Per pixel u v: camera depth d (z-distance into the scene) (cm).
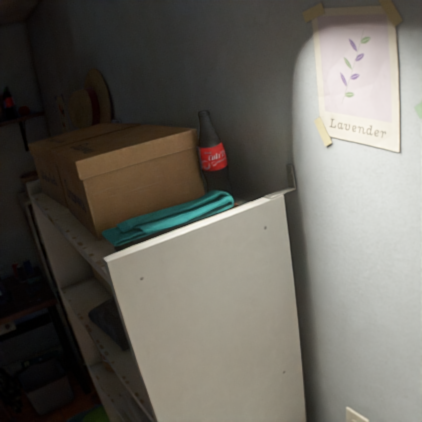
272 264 88.9
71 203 109.3
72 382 290.8
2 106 253.3
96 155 87.6
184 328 80.7
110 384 155.3
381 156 67.4
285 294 92.5
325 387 101.2
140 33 126.1
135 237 79.1
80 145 106.9
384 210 70.3
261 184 98.7
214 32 94.7
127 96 149.7
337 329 90.8
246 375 91.5
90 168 87.0
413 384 74.8
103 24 149.1
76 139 120.7
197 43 102.0
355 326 85.4
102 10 146.1
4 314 240.1
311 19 69.5
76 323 162.1
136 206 94.2
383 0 56.2
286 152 87.7
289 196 91.4
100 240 91.7
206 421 88.4
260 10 79.6
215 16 92.3
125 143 95.4
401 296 72.3
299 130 82.3
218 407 89.3
